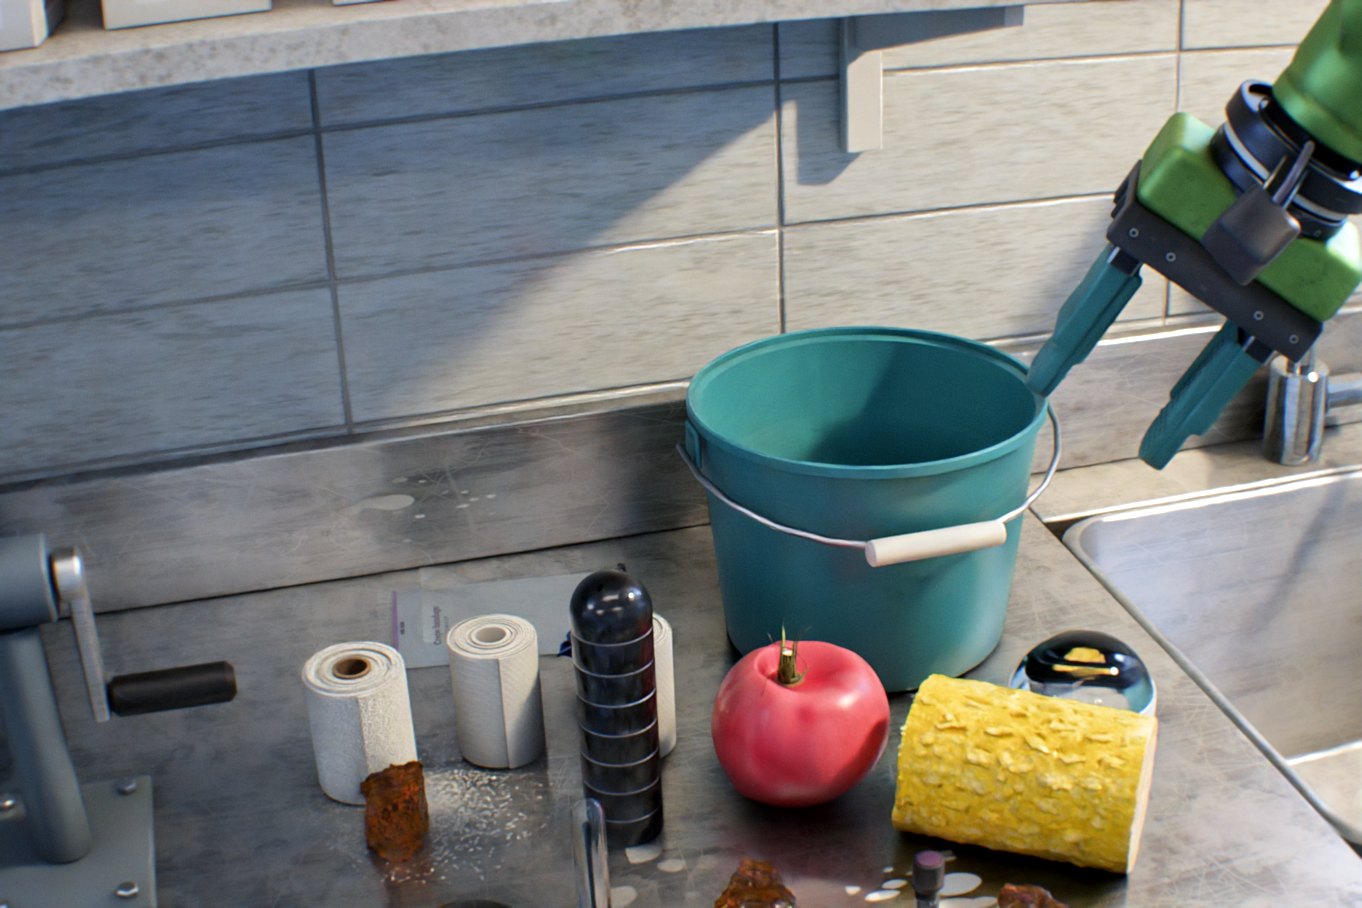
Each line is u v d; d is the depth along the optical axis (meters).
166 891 0.934
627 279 1.236
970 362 1.169
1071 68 1.257
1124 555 1.310
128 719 1.089
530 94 1.166
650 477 1.277
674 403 1.259
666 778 1.023
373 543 1.242
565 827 0.984
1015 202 1.290
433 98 1.150
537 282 1.220
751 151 1.222
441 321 1.213
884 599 1.053
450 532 1.254
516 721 1.025
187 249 1.147
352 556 1.242
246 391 1.196
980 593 1.080
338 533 1.232
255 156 1.135
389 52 0.861
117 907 0.908
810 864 0.947
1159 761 1.016
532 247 1.209
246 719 1.088
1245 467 1.358
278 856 0.963
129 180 1.119
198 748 1.060
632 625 0.910
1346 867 0.914
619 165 1.202
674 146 1.206
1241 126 0.678
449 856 0.962
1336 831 0.950
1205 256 0.705
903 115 1.239
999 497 1.051
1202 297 0.714
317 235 1.167
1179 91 1.286
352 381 1.213
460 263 1.201
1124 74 1.269
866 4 0.913
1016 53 1.241
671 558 1.261
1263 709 1.411
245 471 1.196
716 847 0.963
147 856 0.949
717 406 1.152
